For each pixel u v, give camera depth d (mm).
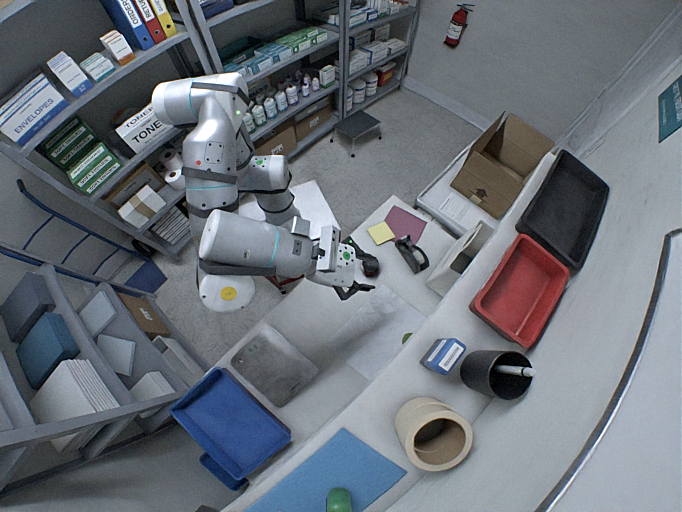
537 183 573
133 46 805
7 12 313
